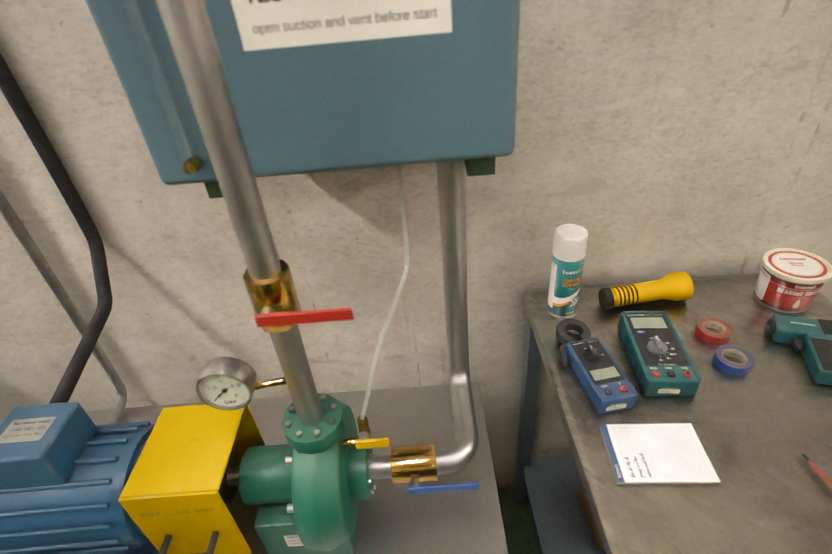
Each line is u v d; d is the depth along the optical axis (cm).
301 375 71.6
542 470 145.6
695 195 101.9
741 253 110.9
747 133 94.5
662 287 104.4
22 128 90.1
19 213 100.0
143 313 116.1
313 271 110.4
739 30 83.8
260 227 57.5
